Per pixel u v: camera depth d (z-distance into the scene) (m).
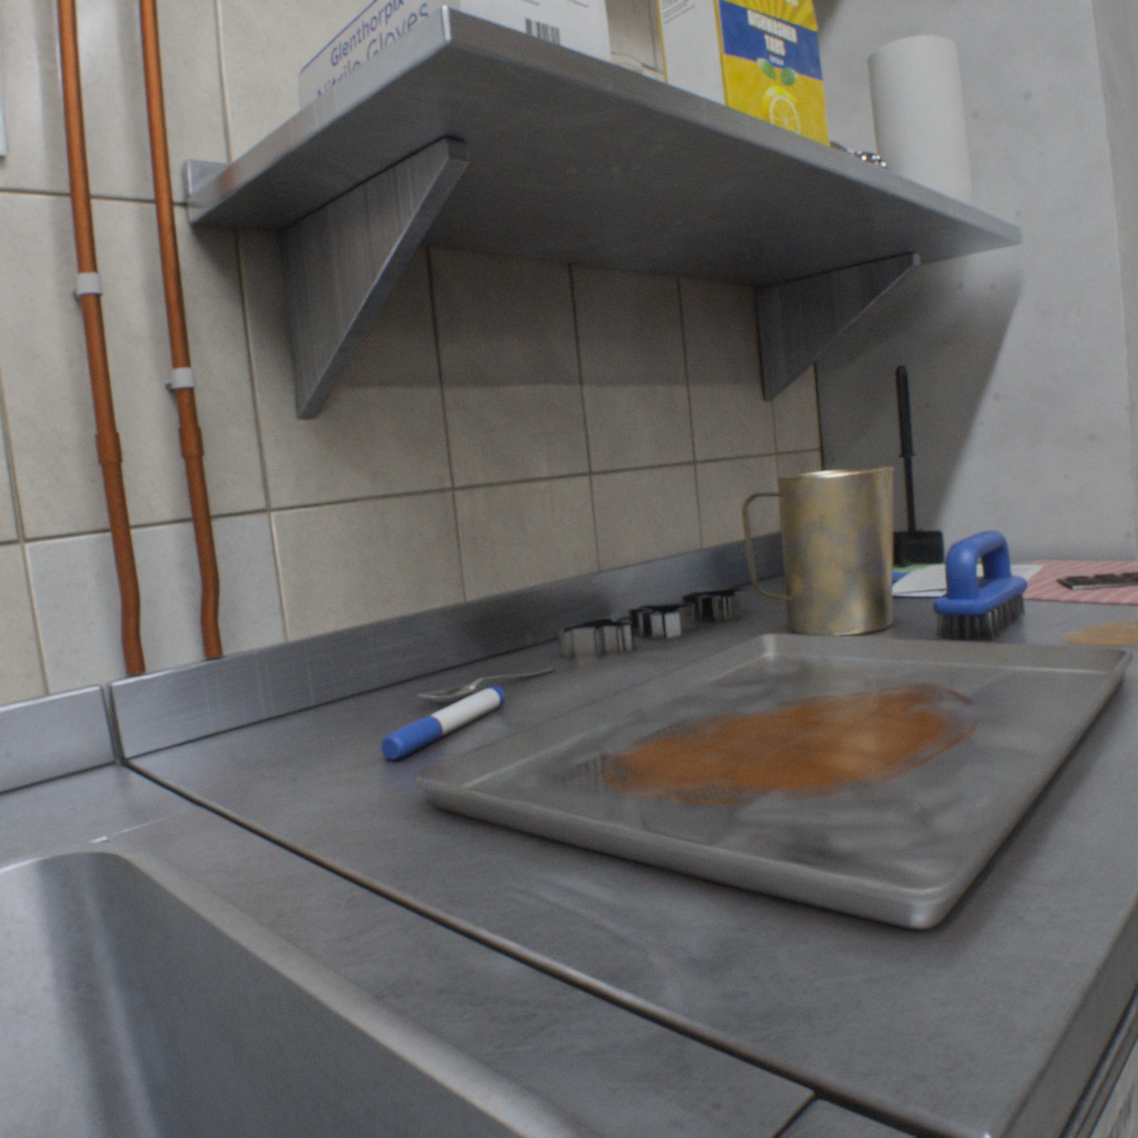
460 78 0.498
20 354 0.615
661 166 0.694
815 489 0.823
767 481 1.301
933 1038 0.256
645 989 0.302
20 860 0.464
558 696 0.726
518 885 0.394
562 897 0.378
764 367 1.279
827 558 0.828
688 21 0.736
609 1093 0.250
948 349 1.238
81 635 0.651
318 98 0.543
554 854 0.423
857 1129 0.223
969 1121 0.219
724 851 0.362
